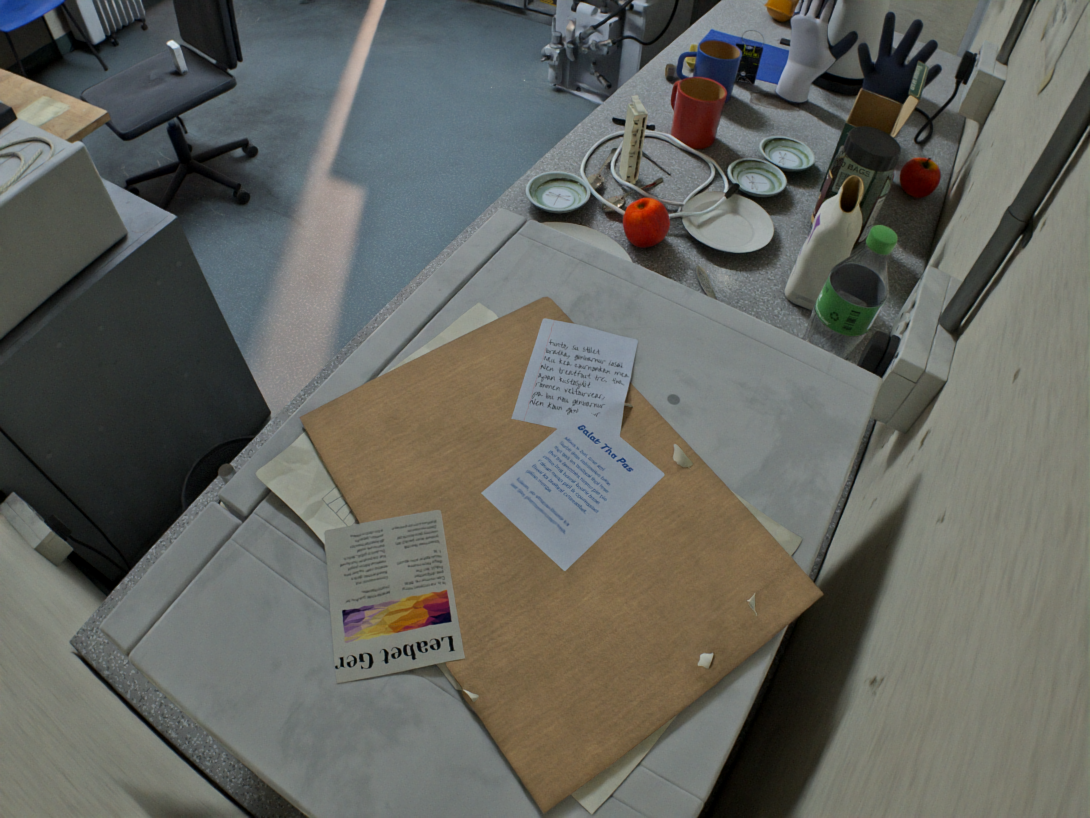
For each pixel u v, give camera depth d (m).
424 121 2.717
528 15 3.270
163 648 0.373
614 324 0.524
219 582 0.398
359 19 3.284
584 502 0.433
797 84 1.188
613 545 0.417
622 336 0.517
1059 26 0.620
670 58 1.303
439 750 0.350
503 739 0.351
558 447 0.456
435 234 2.315
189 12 2.059
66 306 1.156
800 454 0.462
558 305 0.534
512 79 2.926
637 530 0.423
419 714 0.360
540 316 0.522
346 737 0.351
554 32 2.646
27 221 1.047
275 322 2.075
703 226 0.996
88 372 1.267
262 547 0.413
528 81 2.918
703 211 0.997
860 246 0.993
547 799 0.334
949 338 0.579
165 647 0.373
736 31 1.396
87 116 1.500
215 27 1.986
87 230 1.169
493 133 2.672
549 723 0.356
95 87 2.093
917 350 0.569
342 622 0.387
